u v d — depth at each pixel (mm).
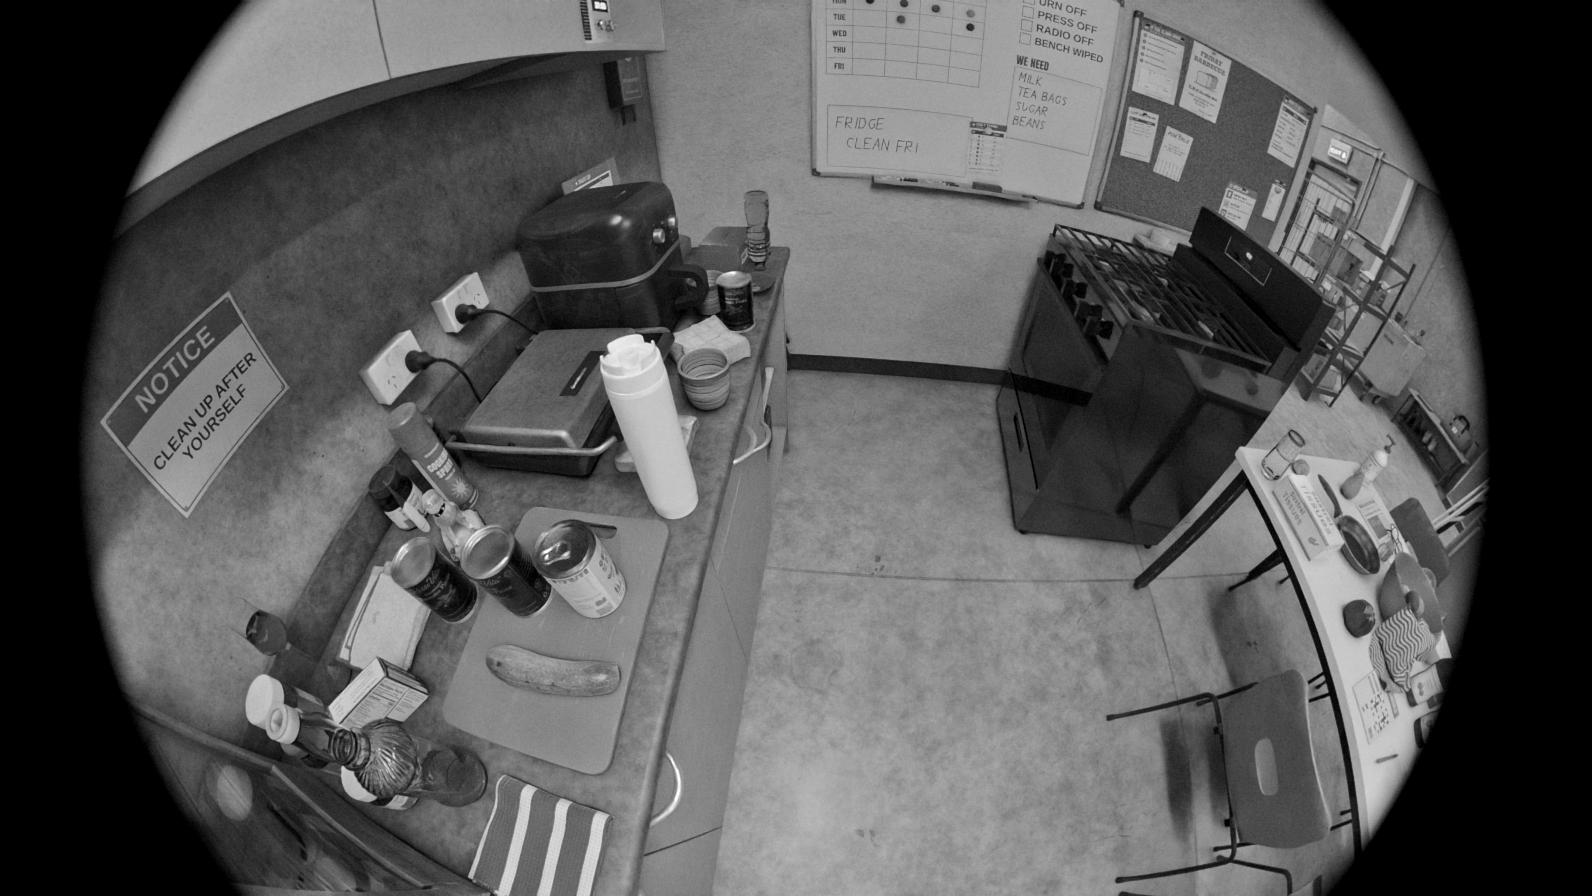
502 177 780
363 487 553
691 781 605
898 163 1487
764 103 1380
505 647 430
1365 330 2032
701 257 1124
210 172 187
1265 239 1245
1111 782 931
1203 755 900
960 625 1364
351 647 433
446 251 679
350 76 205
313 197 369
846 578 1509
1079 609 1355
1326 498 732
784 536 1634
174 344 208
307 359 426
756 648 1345
